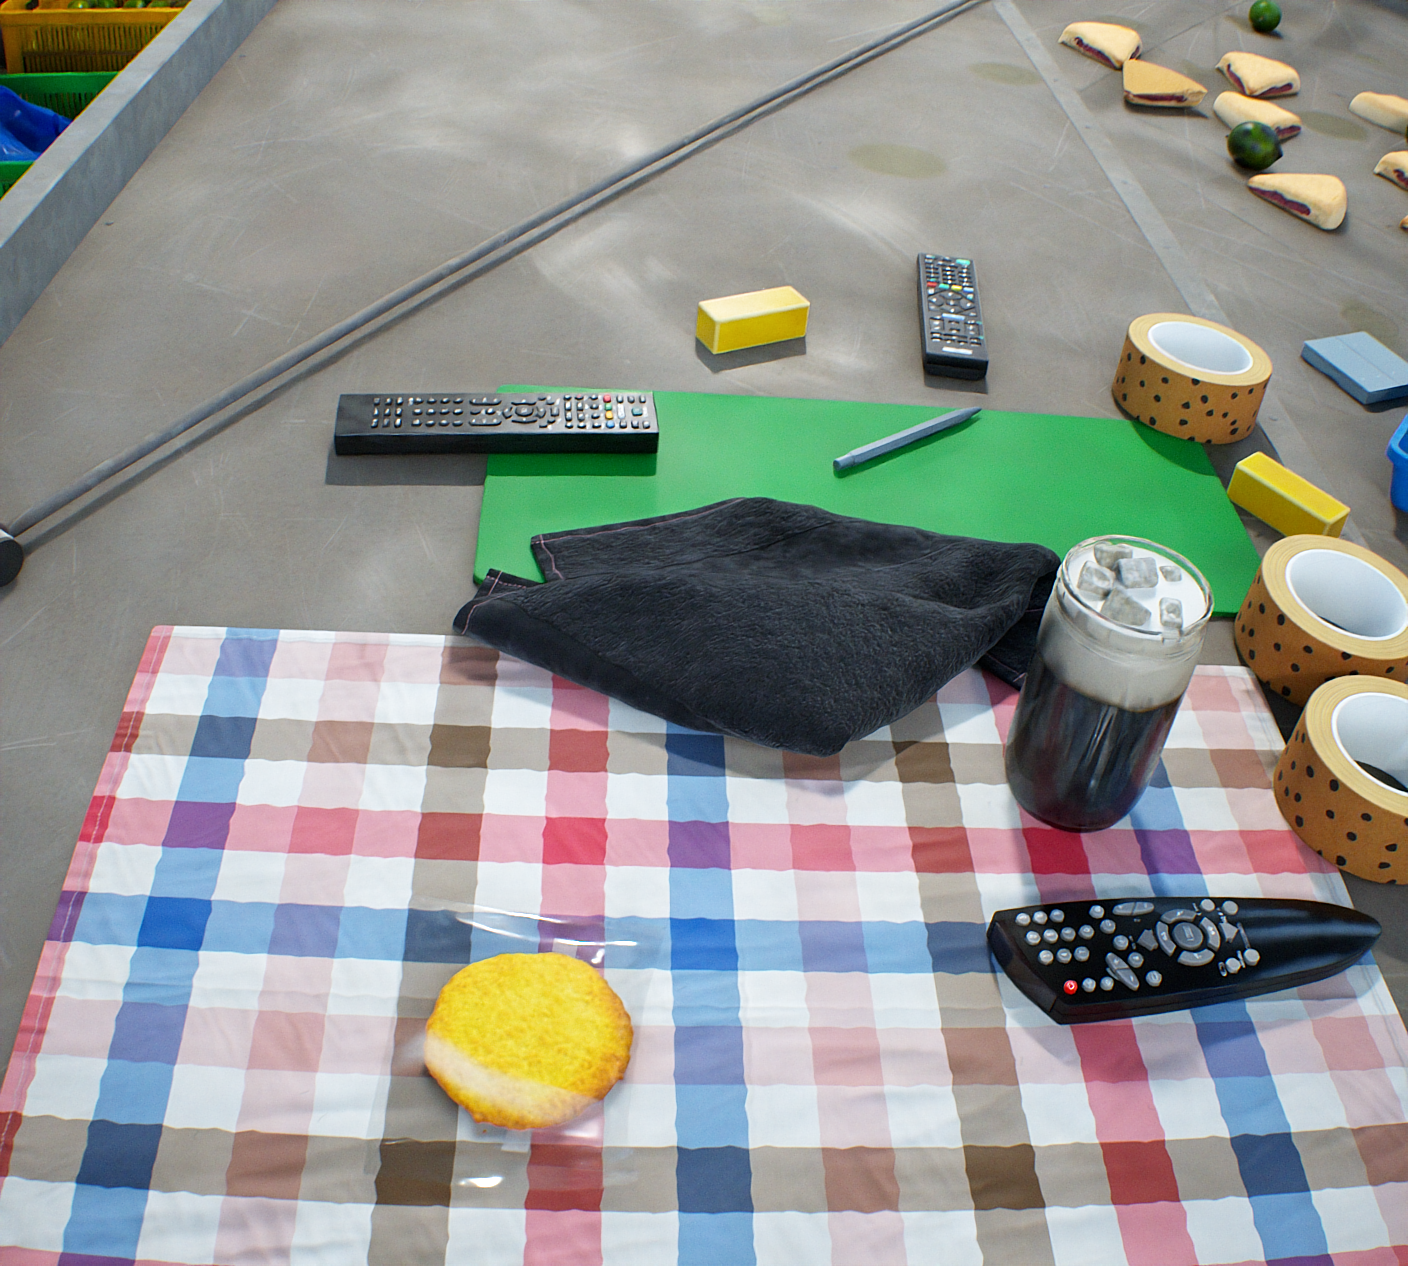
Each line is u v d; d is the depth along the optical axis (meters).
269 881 0.693
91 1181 0.564
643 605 0.806
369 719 0.780
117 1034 0.619
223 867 0.697
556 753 0.773
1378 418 1.121
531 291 1.148
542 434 0.954
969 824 0.758
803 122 1.466
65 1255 0.538
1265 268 1.312
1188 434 1.050
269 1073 0.614
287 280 1.137
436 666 0.815
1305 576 0.890
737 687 0.779
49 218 1.097
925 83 1.592
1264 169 1.509
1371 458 1.073
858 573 0.879
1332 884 0.743
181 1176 0.572
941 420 1.026
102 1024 0.622
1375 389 1.129
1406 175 1.516
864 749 0.794
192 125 1.365
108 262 1.145
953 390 1.085
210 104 1.408
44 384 1.004
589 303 1.140
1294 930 0.691
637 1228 0.575
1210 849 0.756
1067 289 1.232
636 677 0.790
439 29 1.610
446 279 1.154
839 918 0.706
